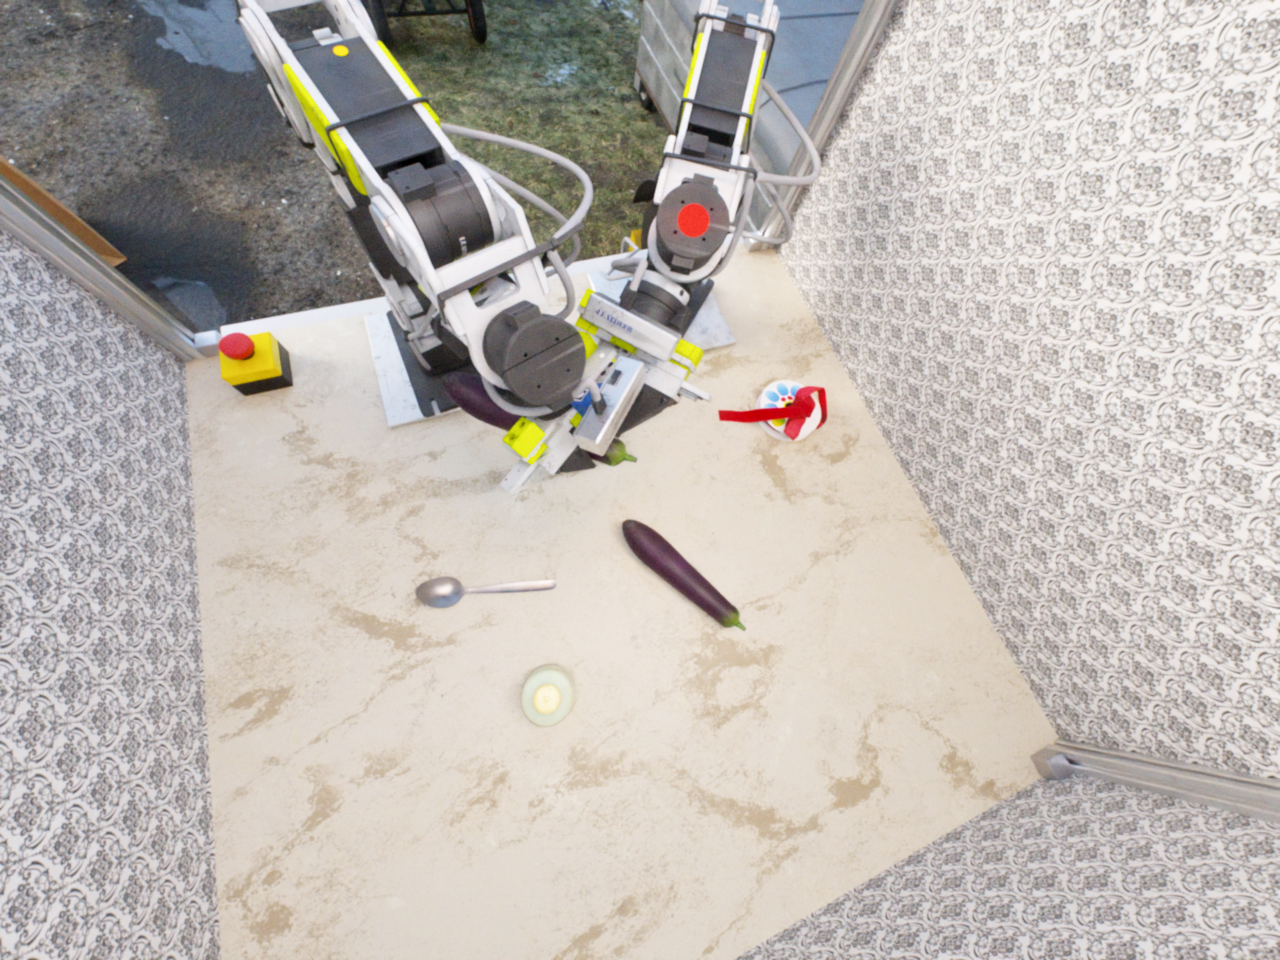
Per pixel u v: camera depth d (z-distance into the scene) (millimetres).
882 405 807
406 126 332
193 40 2254
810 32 1314
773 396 801
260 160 2034
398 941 509
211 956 478
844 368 868
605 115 2421
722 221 391
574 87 2473
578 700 616
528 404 429
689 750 610
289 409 713
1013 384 595
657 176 435
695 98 475
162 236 1834
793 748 626
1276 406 399
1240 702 475
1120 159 446
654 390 480
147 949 420
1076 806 573
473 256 309
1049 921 442
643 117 2452
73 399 510
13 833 352
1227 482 439
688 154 453
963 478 700
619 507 720
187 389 705
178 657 546
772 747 623
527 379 316
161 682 514
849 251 780
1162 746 552
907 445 781
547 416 439
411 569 650
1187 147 405
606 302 420
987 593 716
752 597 694
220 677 577
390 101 335
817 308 890
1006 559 671
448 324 357
